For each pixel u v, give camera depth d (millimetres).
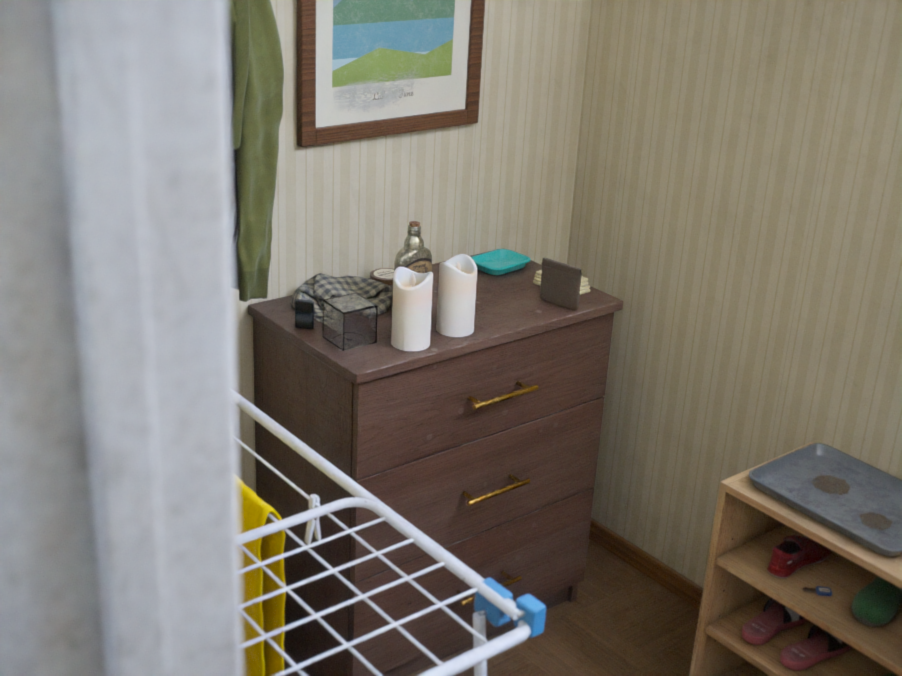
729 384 2678
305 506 2460
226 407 566
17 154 461
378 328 2364
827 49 2300
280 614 1613
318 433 2349
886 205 2272
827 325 2437
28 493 515
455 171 2678
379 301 2448
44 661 551
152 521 547
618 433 3001
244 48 2041
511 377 2448
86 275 484
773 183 2467
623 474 3019
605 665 2687
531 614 1339
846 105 2294
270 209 2224
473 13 2528
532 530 2669
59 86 461
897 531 2206
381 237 2610
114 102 466
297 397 2386
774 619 2485
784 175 2441
